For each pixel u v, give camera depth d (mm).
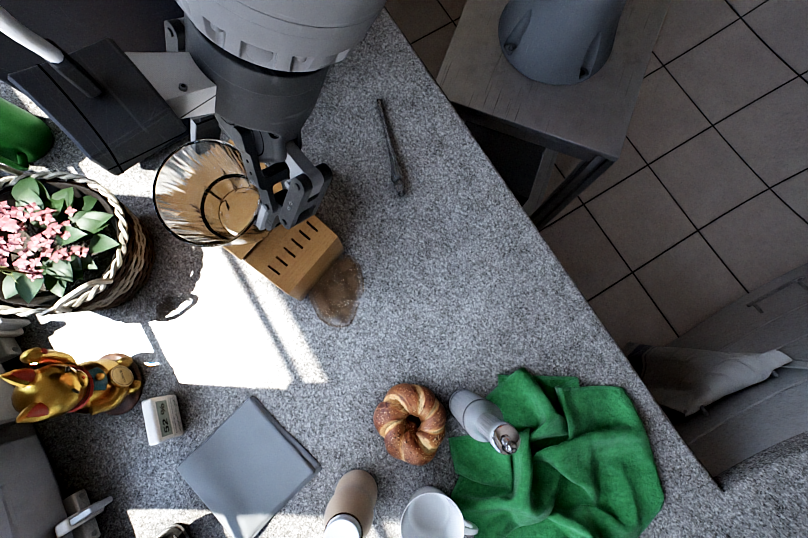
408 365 687
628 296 1583
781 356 916
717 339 1247
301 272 624
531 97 906
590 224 1633
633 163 1681
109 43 206
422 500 645
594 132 893
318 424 669
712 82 1748
